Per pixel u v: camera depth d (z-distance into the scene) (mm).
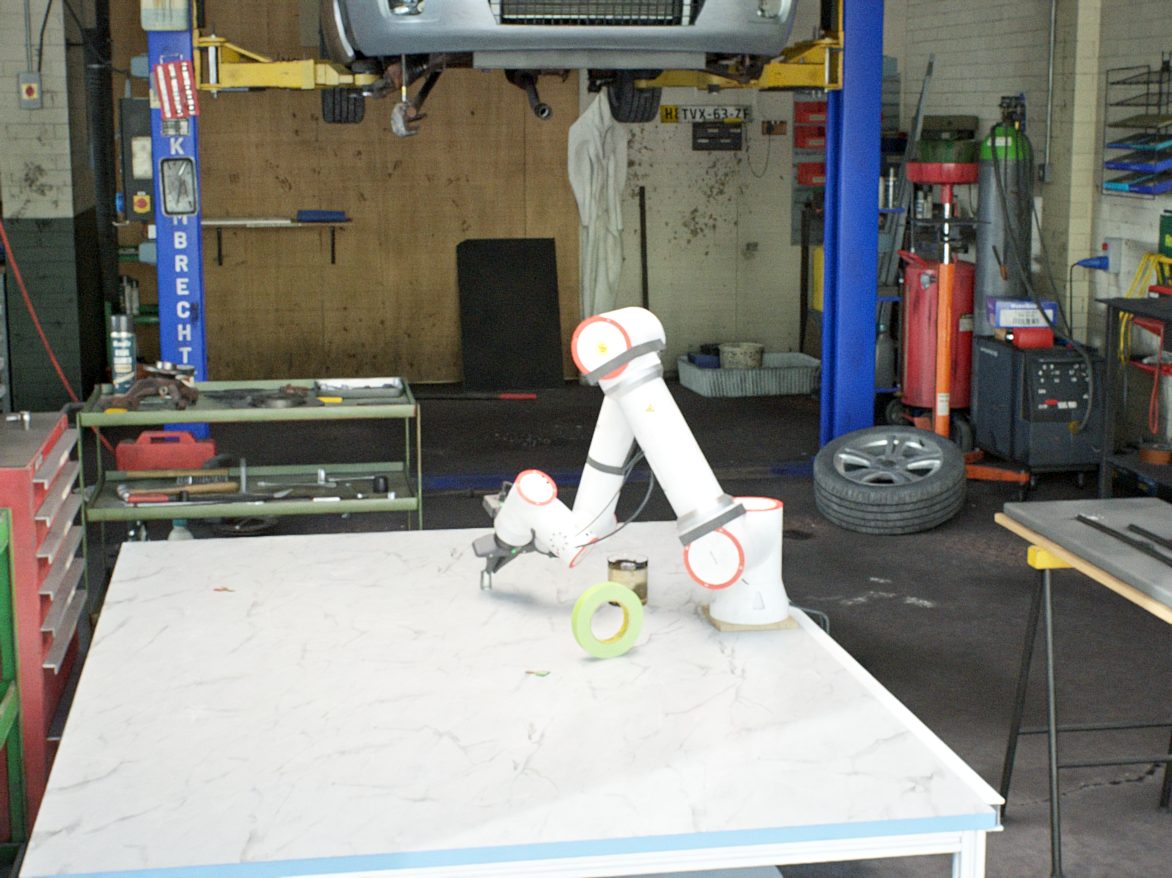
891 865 4231
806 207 11227
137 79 10993
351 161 11266
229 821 2602
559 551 3595
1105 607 6392
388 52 6506
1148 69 8421
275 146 11181
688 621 3603
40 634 3822
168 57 7918
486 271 11409
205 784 2743
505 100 11347
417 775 2778
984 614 6307
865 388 8649
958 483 7477
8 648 3766
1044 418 8149
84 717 3045
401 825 2586
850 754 2864
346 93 9248
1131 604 6429
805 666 3313
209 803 2669
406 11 6388
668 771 2793
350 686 3204
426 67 7003
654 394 3431
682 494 3423
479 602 3743
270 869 2469
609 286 11579
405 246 11403
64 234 9405
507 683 3219
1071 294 8803
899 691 5483
